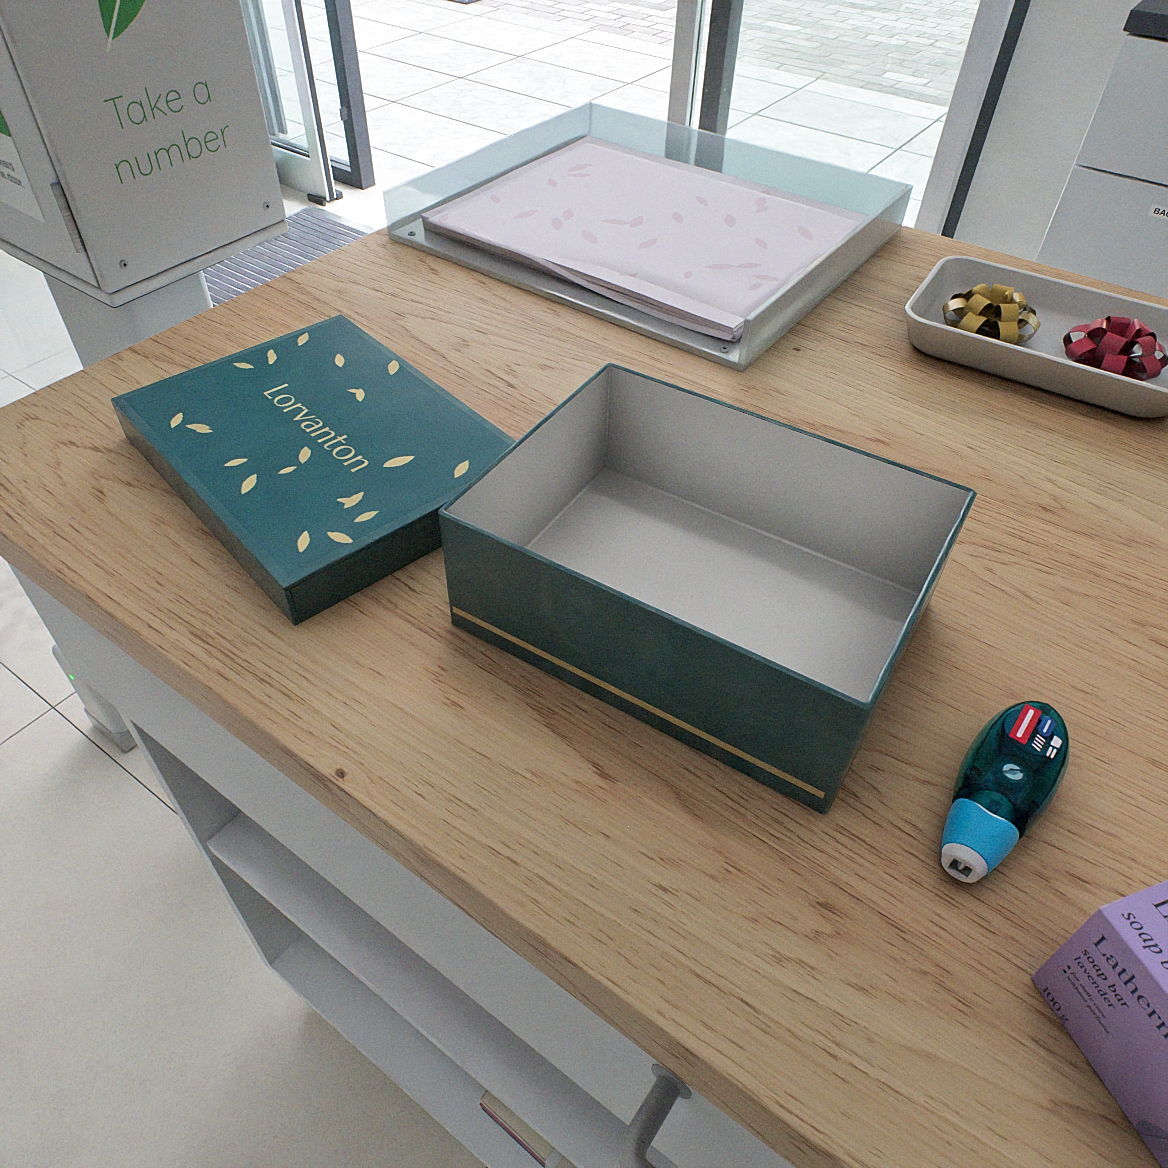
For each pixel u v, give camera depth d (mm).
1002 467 547
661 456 502
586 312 672
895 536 449
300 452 498
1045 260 1430
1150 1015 277
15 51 574
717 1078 310
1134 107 1251
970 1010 321
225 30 677
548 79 3863
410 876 437
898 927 342
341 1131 1056
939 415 585
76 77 608
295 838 538
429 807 375
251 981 1175
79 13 593
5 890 1256
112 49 618
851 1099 300
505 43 4229
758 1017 318
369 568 458
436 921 456
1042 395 604
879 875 357
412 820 371
